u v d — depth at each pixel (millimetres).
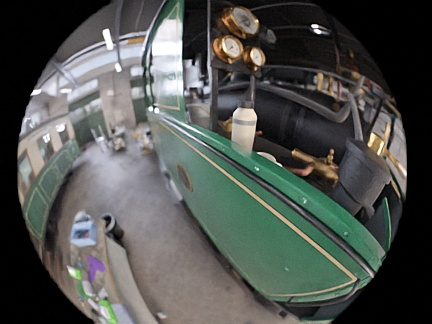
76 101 3926
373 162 63
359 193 97
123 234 1555
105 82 4831
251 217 365
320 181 380
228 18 190
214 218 685
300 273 212
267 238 324
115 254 937
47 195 798
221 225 629
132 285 766
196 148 545
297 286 219
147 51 870
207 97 1660
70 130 2389
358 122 173
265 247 345
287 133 878
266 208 294
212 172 493
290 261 249
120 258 986
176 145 828
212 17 183
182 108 526
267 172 248
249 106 348
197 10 346
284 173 235
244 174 310
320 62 821
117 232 1412
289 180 215
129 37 2427
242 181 347
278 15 281
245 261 534
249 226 392
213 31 230
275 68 913
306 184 202
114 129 3828
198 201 841
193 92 1073
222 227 628
